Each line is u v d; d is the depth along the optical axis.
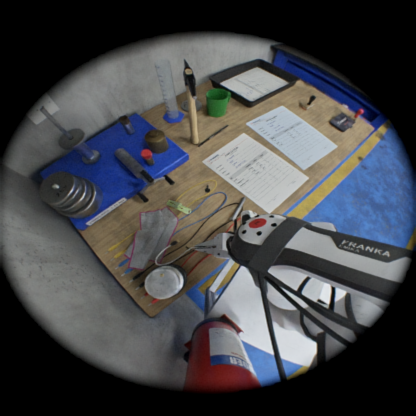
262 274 0.191
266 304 0.164
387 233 1.280
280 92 0.738
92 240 0.533
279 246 0.192
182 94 0.730
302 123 0.678
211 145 0.641
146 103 0.679
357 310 0.282
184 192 0.579
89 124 0.595
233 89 0.733
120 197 0.525
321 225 0.294
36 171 0.591
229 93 0.636
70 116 0.523
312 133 0.661
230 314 0.600
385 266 0.127
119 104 0.607
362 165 1.478
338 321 0.122
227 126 0.663
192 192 0.583
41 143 0.524
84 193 0.443
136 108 0.670
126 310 0.474
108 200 0.522
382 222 1.309
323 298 0.611
